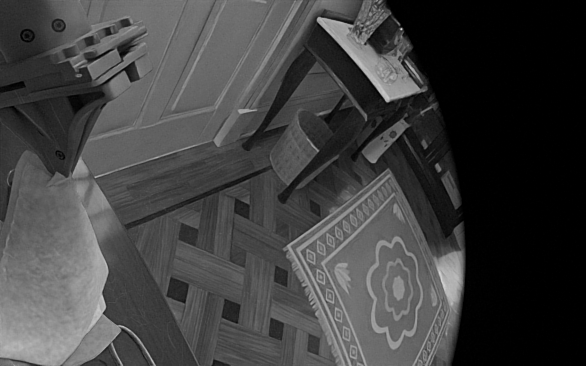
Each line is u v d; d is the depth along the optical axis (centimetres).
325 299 137.0
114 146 134.4
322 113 189.6
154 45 93.4
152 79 108.3
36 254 37.1
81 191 55.7
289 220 151.9
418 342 132.0
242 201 152.8
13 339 44.0
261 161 163.8
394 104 101.7
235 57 110.8
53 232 34.3
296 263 142.9
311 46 103.6
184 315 130.6
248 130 166.6
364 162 180.3
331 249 147.8
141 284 50.9
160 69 104.5
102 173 149.1
